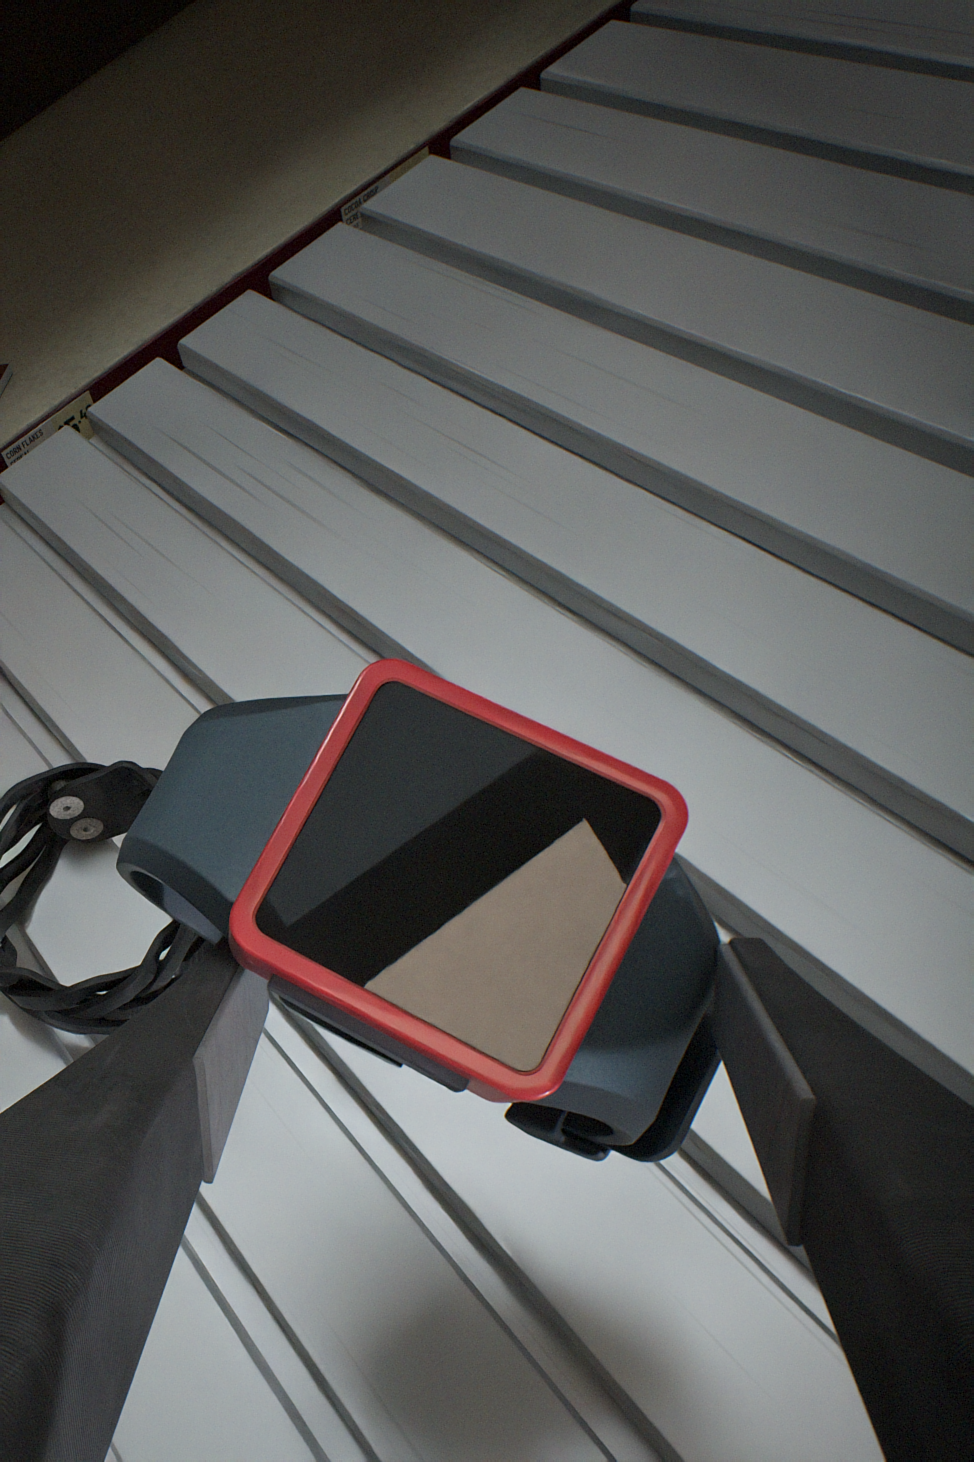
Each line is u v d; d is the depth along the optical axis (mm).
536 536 333
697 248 371
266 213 653
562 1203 237
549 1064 115
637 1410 214
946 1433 70
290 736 137
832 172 365
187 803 145
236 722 146
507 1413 221
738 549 304
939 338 315
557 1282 230
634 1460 219
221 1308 252
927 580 279
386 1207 250
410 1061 122
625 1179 235
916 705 264
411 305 411
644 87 427
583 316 386
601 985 117
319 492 378
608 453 345
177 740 345
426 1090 260
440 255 431
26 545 424
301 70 726
